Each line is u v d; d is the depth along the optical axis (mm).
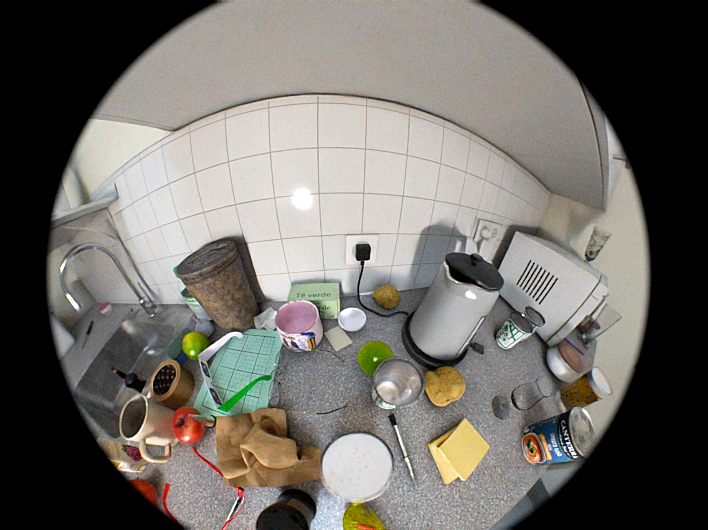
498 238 445
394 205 336
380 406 200
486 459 89
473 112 148
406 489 87
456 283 187
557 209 330
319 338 305
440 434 153
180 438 77
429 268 467
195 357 215
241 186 252
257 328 349
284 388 234
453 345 228
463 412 175
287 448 114
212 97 100
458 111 165
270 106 171
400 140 248
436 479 90
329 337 339
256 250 343
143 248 238
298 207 307
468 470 78
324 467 78
